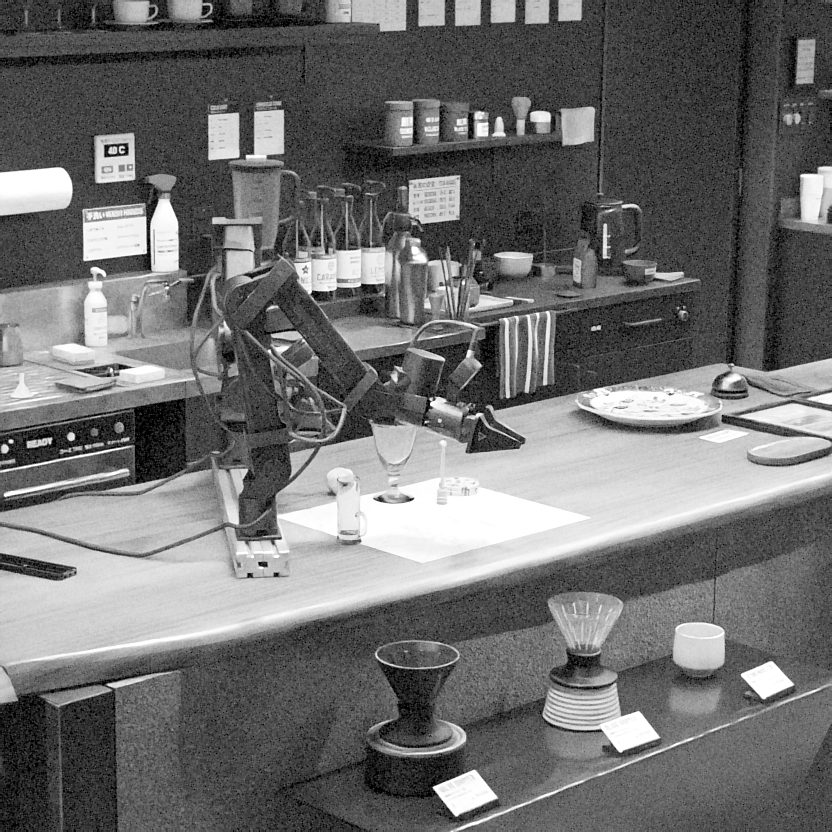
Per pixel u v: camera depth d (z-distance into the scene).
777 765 3.774
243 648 3.158
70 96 5.600
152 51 5.755
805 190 7.704
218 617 3.184
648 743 3.448
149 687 3.066
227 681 3.166
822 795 4.313
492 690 3.574
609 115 8.129
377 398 3.409
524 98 6.518
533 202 6.863
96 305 5.590
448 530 3.642
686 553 3.874
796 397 4.596
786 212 7.771
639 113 8.024
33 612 3.194
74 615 3.183
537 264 6.825
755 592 4.040
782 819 3.924
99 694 3.001
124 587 3.316
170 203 5.880
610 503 3.824
